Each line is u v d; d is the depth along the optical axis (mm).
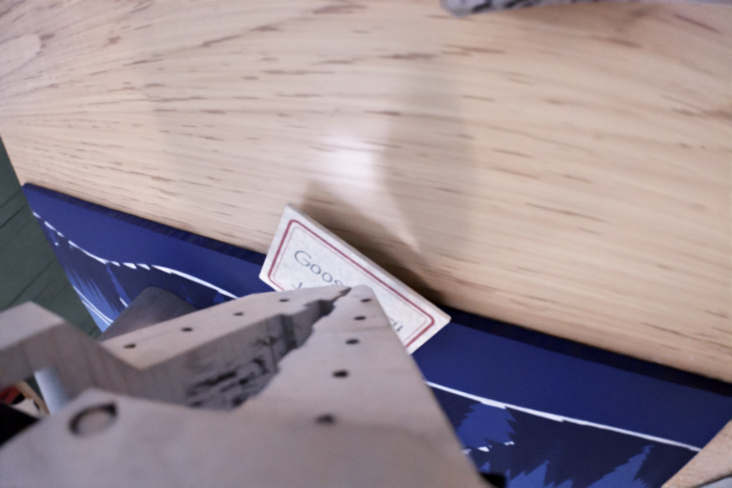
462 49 62
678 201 58
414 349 107
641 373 79
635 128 56
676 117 50
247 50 81
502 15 56
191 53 87
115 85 106
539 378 94
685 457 85
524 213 76
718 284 61
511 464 125
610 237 70
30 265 1655
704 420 75
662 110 51
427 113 73
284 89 83
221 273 131
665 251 65
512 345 92
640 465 96
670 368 77
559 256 78
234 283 131
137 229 142
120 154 127
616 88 54
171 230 135
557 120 62
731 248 56
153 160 120
